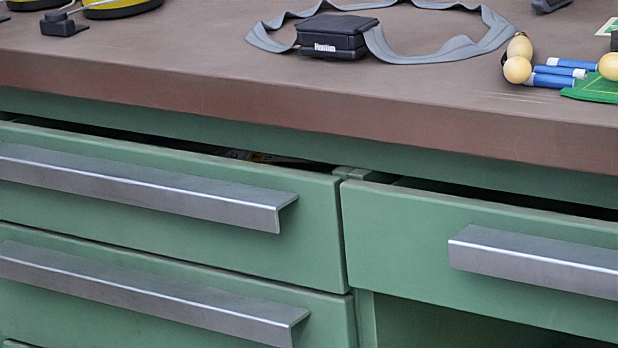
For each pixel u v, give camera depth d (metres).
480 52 1.242
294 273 1.303
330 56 1.258
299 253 1.291
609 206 1.128
